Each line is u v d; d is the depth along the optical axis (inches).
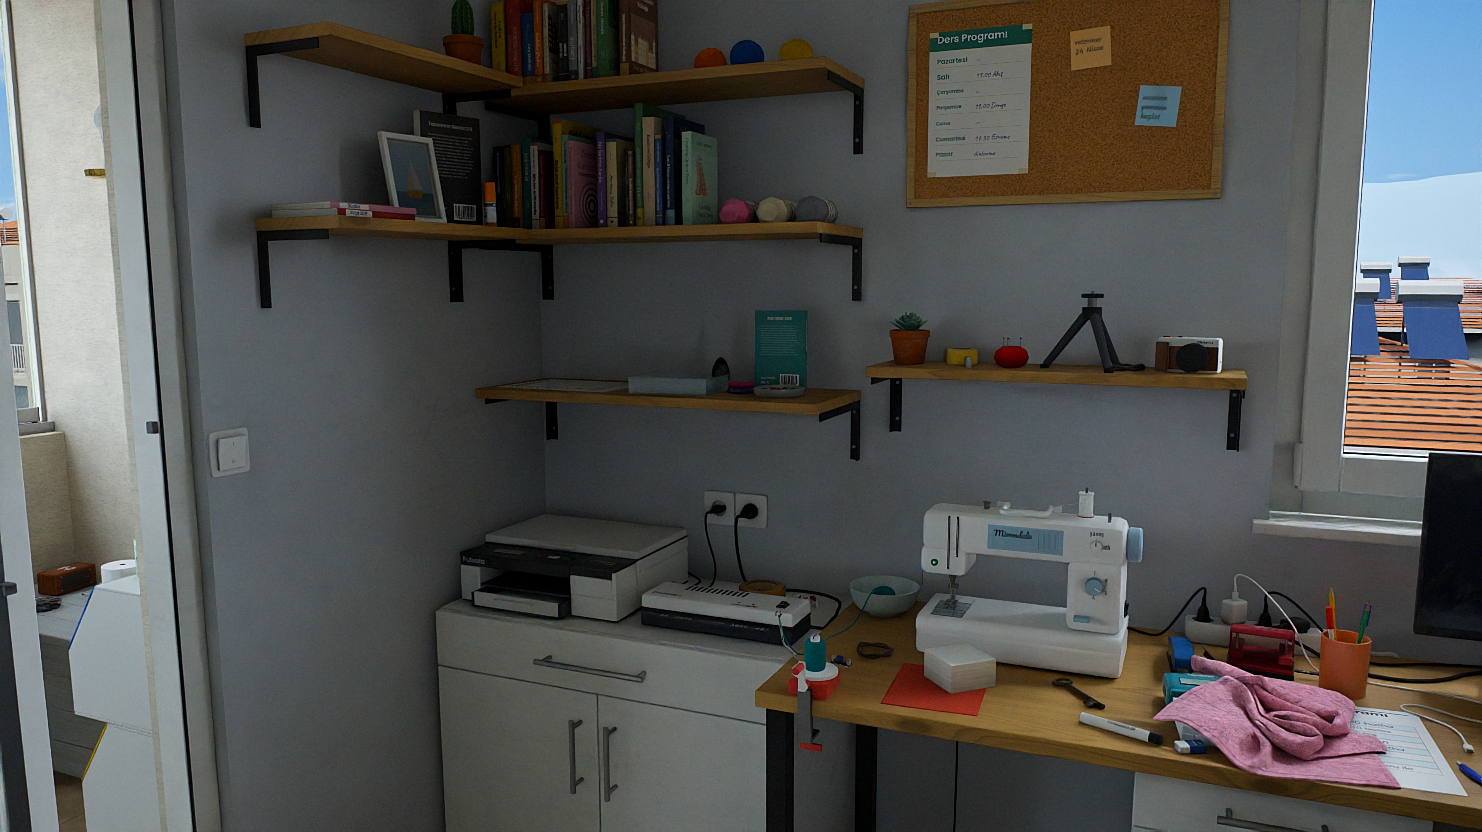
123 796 82.80
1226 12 77.36
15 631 30.02
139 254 67.72
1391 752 61.40
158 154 67.85
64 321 136.27
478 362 97.30
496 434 100.35
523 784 90.53
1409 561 77.52
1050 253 85.24
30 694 30.50
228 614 73.27
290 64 75.74
